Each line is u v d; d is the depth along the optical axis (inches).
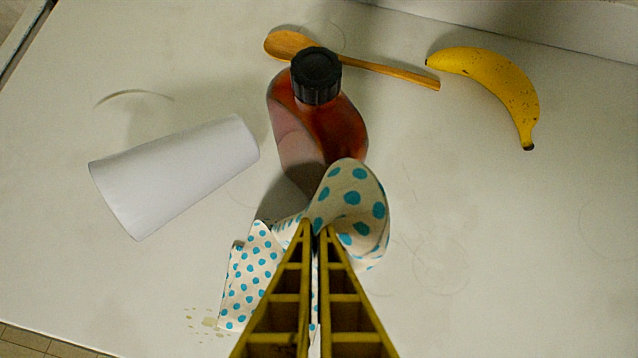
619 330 15.23
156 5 19.96
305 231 6.19
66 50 18.96
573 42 18.97
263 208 16.56
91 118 17.78
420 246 16.16
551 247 16.26
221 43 19.27
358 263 7.70
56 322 14.92
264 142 17.56
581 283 15.80
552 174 17.33
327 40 19.46
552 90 18.77
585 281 15.83
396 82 18.74
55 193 16.59
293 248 5.80
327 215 6.18
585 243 16.34
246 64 18.90
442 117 18.16
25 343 45.99
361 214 6.35
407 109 18.26
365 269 7.80
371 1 19.94
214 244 16.02
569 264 16.04
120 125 17.70
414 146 17.65
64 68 18.62
